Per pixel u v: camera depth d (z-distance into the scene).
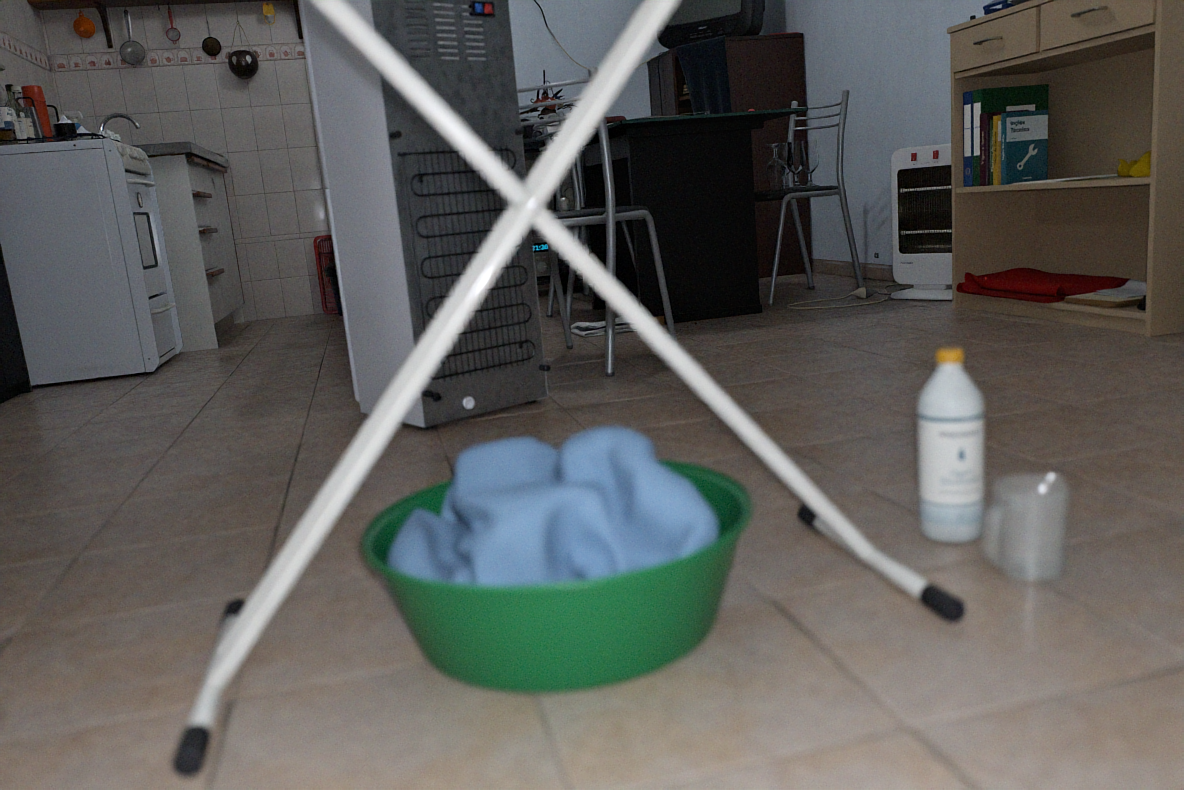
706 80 4.968
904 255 3.774
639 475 1.027
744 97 4.946
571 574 0.997
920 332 2.973
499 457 1.168
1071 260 3.279
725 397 1.132
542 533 0.971
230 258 4.939
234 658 1.013
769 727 0.883
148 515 1.739
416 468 1.899
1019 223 3.416
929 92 3.976
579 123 0.996
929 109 3.991
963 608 1.054
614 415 2.208
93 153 3.357
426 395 2.173
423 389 2.188
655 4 0.994
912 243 3.780
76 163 3.351
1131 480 1.462
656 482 1.026
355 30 0.962
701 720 0.905
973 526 1.269
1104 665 0.939
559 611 0.922
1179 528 1.261
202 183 4.363
